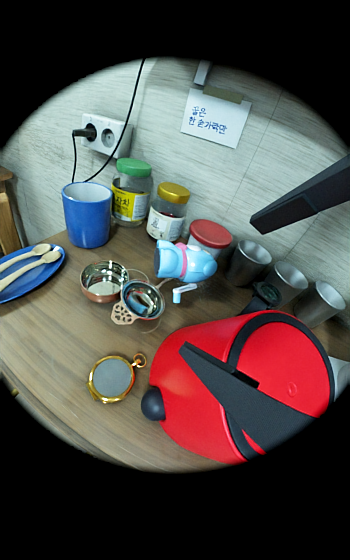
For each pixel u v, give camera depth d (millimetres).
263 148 280
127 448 144
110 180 454
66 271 272
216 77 249
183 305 286
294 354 128
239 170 315
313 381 122
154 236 364
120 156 369
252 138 279
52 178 552
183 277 289
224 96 260
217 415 95
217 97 265
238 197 340
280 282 293
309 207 69
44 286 243
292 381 116
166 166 371
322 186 61
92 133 353
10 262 225
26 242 915
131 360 208
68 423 145
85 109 376
